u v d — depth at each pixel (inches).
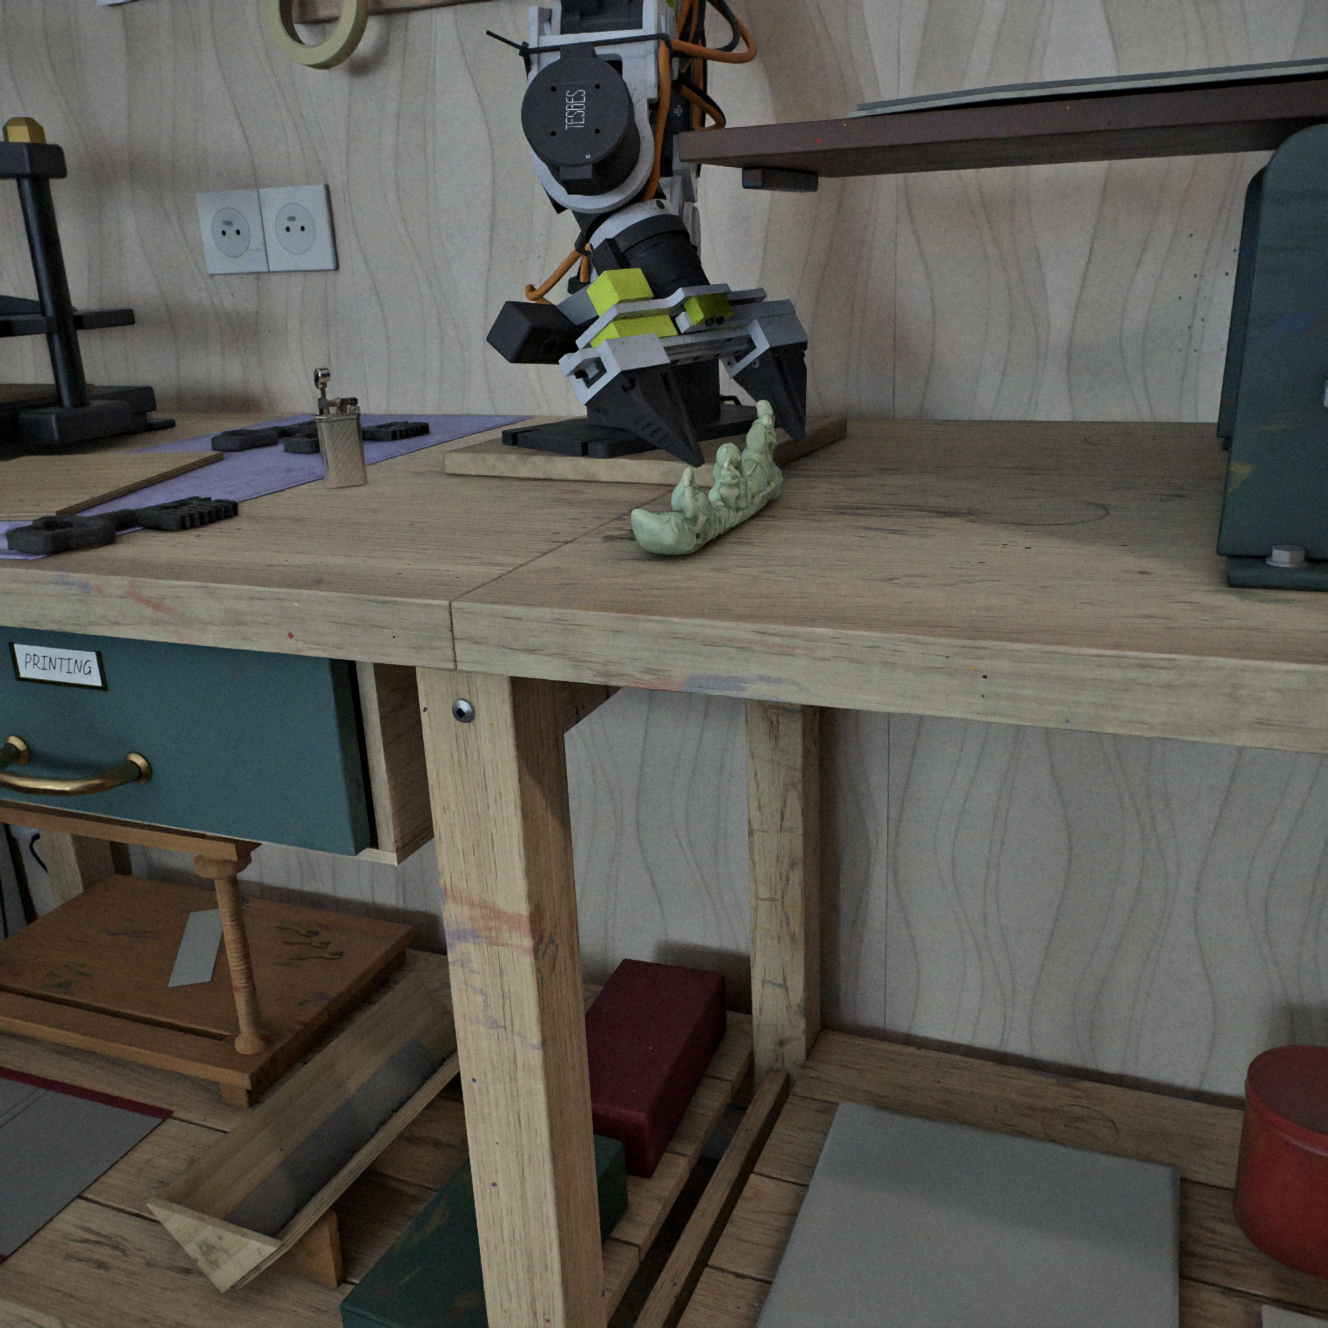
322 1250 40.46
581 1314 31.98
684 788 53.50
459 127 48.18
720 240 45.73
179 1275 41.61
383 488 36.04
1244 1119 41.11
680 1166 45.52
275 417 53.54
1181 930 47.16
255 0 49.77
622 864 55.95
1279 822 44.58
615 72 27.27
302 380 54.46
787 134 25.51
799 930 49.43
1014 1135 45.18
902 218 43.13
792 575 24.80
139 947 58.23
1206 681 19.21
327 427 35.84
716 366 38.40
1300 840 44.50
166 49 51.97
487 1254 31.33
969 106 25.30
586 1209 31.71
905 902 51.19
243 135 51.85
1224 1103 48.64
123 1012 53.42
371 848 29.45
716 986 51.45
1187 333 40.90
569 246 47.98
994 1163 43.87
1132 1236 40.44
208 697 28.82
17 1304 40.73
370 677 27.86
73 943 58.83
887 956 52.28
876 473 35.00
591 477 35.50
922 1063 50.57
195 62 51.64
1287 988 46.31
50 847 65.08
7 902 70.82
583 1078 30.87
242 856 47.07
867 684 21.32
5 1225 44.00
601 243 30.16
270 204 51.96
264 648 26.16
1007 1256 39.87
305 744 28.14
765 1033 51.57
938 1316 37.78
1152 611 21.48
